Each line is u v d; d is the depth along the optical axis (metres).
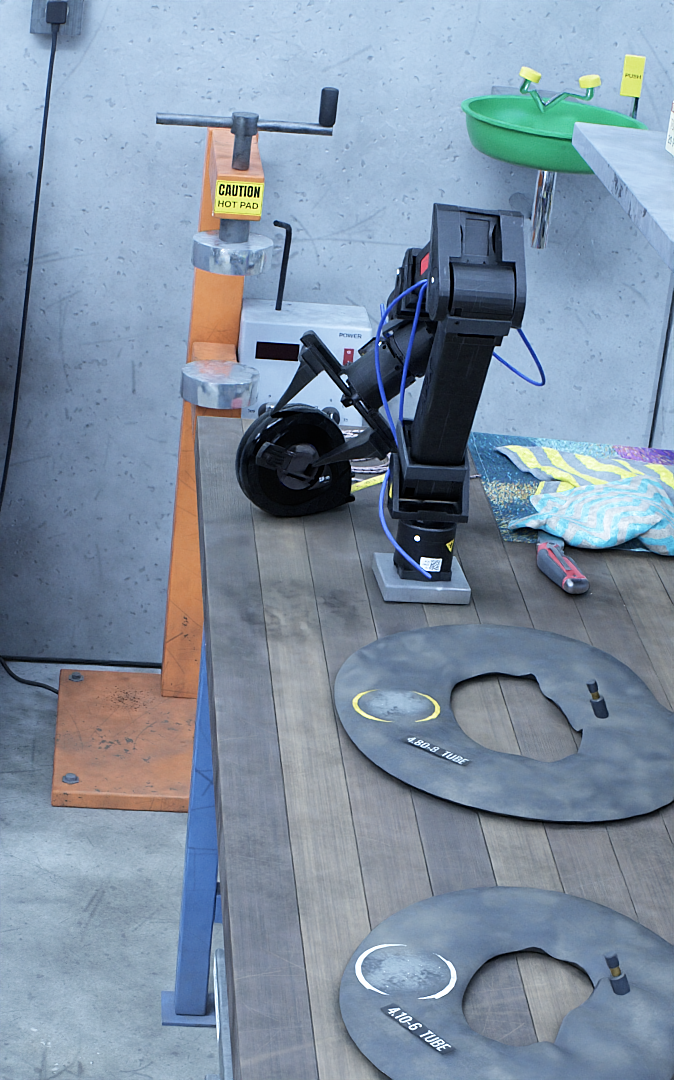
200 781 3.048
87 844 3.625
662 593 2.503
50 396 3.906
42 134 3.604
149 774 3.782
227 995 1.809
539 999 1.774
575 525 2.571
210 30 3.598
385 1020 1.700
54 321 3.836
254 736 2.098
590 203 3.815
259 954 1.785
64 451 3.961
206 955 3.189
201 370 3.440
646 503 2.612
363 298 3.870
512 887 1.891
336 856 1.928
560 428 4.028
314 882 1.887
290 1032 1.698
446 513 2.376
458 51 3.655
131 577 4.098
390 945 1.789
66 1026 3.191
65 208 3.734
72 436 3.949
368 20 3.614
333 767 2.063
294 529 2.541
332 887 1.884
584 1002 1.767
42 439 3.946
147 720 3.947
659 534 2.571
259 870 1.894
